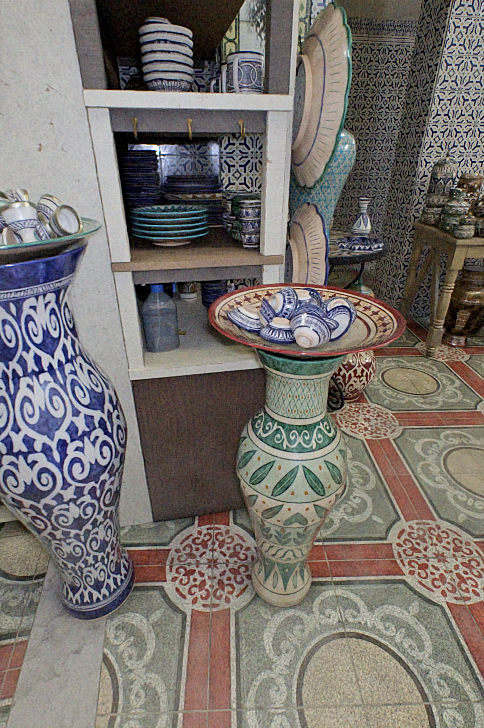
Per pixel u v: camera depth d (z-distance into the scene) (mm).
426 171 2275
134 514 1184
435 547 1138
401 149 2377
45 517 734
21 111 672
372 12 2900
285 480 731
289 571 939
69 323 662
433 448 1520
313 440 733
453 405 1781
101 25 1080
